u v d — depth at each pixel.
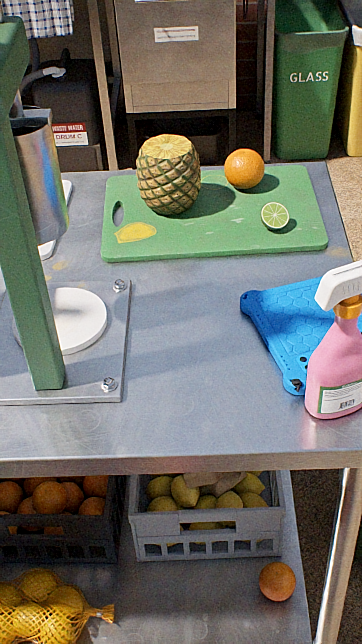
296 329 1.046
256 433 0.931
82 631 1.415
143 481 1.654
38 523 1.424
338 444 0.912
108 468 0.931
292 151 3.156
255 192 1.331
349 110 3.056
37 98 2.944
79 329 1.059
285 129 3.082
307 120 3.053
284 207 1.235
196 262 1.203
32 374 0.967
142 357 1.044
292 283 1.124
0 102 0.711
